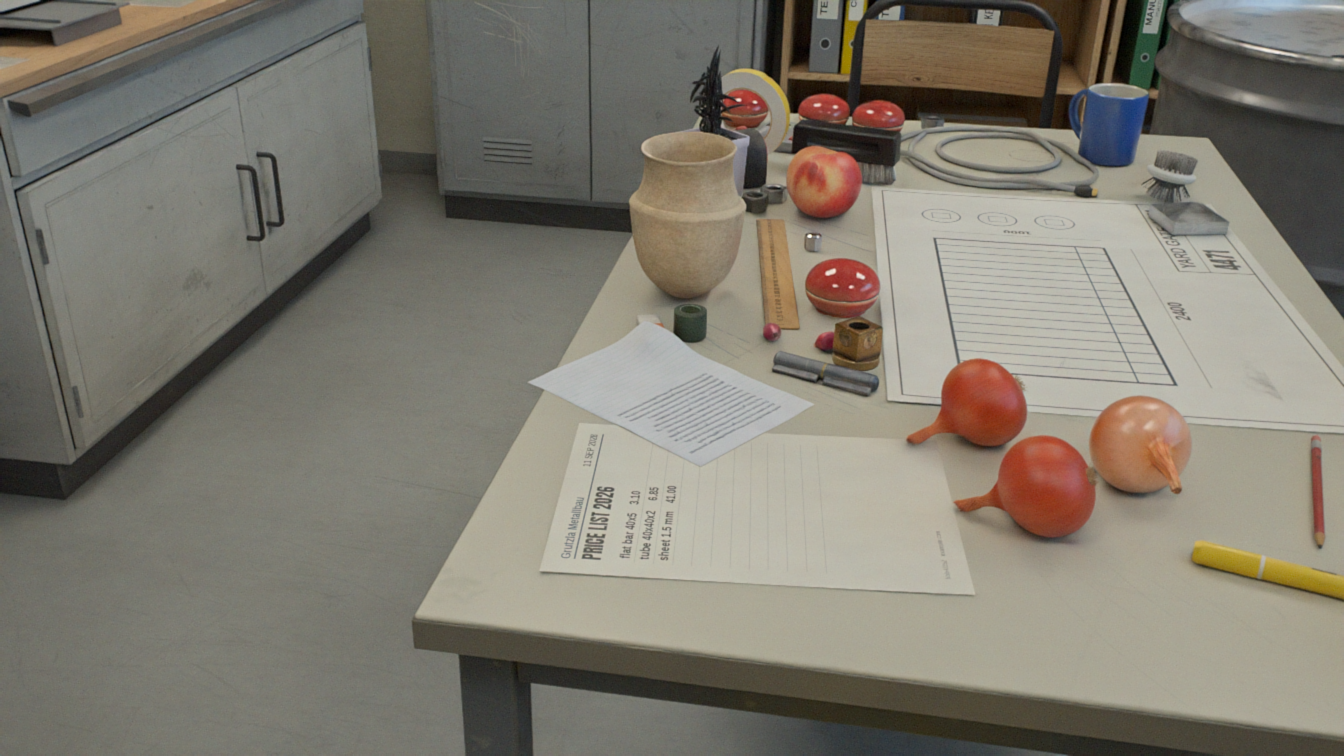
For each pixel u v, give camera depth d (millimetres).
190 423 2536
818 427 1054
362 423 2550
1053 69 2305
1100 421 957
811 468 992
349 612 2003
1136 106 1683
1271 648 809
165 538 2177
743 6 3184
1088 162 1714
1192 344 1213
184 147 2464
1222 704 760
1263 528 932
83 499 2282
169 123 2405
